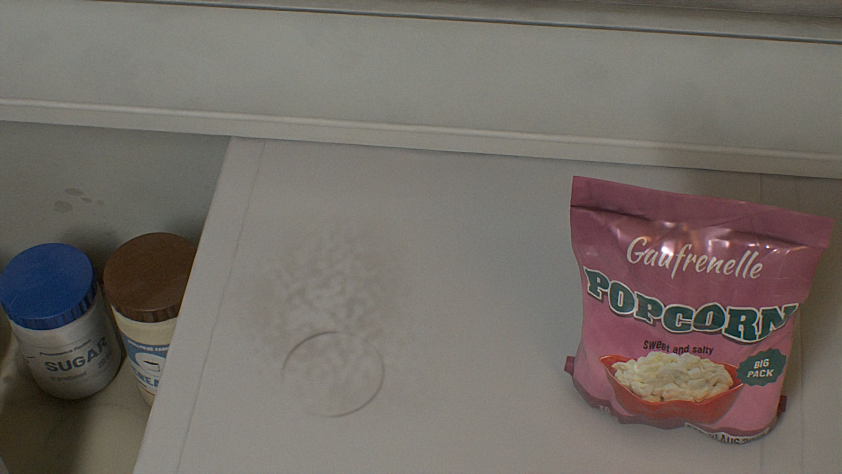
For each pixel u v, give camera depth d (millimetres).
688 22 958
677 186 937
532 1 979
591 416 835
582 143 902
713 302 738
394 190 949
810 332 861
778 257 717
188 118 938
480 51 953
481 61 947
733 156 890
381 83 940
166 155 1126
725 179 938
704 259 728
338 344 877
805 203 922
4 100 954
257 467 827
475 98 927
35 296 1115
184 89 948
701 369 771
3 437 1170
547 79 933
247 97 939
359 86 939
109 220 1198
